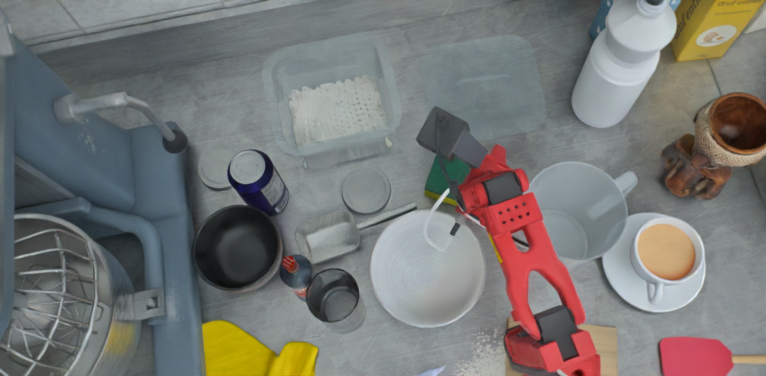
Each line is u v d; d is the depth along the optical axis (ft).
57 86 2.475
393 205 3.102
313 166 3.164
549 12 3.413
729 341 2.849
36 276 2.775
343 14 3.241
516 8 3.428
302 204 3.120
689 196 3.066
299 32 3.306
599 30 3.234
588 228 3.033
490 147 3.181
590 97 2.956
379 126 3.170
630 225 2.987
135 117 3.300
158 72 3.379
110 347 2.322
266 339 2.920
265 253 3.018
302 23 3.243
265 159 2.788
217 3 3.114
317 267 3.017
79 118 2.463
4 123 1.935
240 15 3.095
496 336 2.889
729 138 2.652
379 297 2.726
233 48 3.323
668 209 3.049
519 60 3.329
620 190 3.087
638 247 2.784
